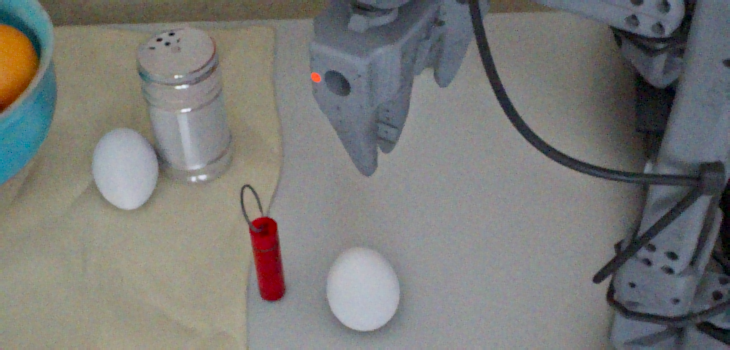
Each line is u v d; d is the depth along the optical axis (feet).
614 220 2.188
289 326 2.008
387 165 2.325
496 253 2.130
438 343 1.971
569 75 2.538
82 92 2.520
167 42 2.199
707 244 1.533
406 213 2.217
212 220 2.212
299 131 2.414
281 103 2.488
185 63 2.088
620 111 2.438
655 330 1.693
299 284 2.083
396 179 2.292
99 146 2.201
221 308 2.040
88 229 2.201
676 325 1.550
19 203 2.263
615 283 1.582
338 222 2.203
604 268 1.455
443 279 2.084
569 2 1.290
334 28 1.569
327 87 1.587
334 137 2.396
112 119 2.458
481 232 2.173
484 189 2.263
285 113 2.461
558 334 1.979
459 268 2.103
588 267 2.097
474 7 1.345
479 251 2.135
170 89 2.083
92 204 2.254
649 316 1.574
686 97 1.288
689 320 1.542
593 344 1.961
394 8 1.569
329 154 2.355
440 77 1.923
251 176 2.306
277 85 2.537
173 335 1.996
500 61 2.584
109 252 2.155
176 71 2.072
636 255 1.525
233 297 2.059
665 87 2.312
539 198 2.240
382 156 2.346
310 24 2.714
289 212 2.227
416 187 2.273
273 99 2.495
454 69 1.912
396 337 1.983
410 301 2.045
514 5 2.918
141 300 2.061
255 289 2.077
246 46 2.638
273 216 2.220
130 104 2.495
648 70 2.161
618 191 2.249
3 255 2.150
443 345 1.967
